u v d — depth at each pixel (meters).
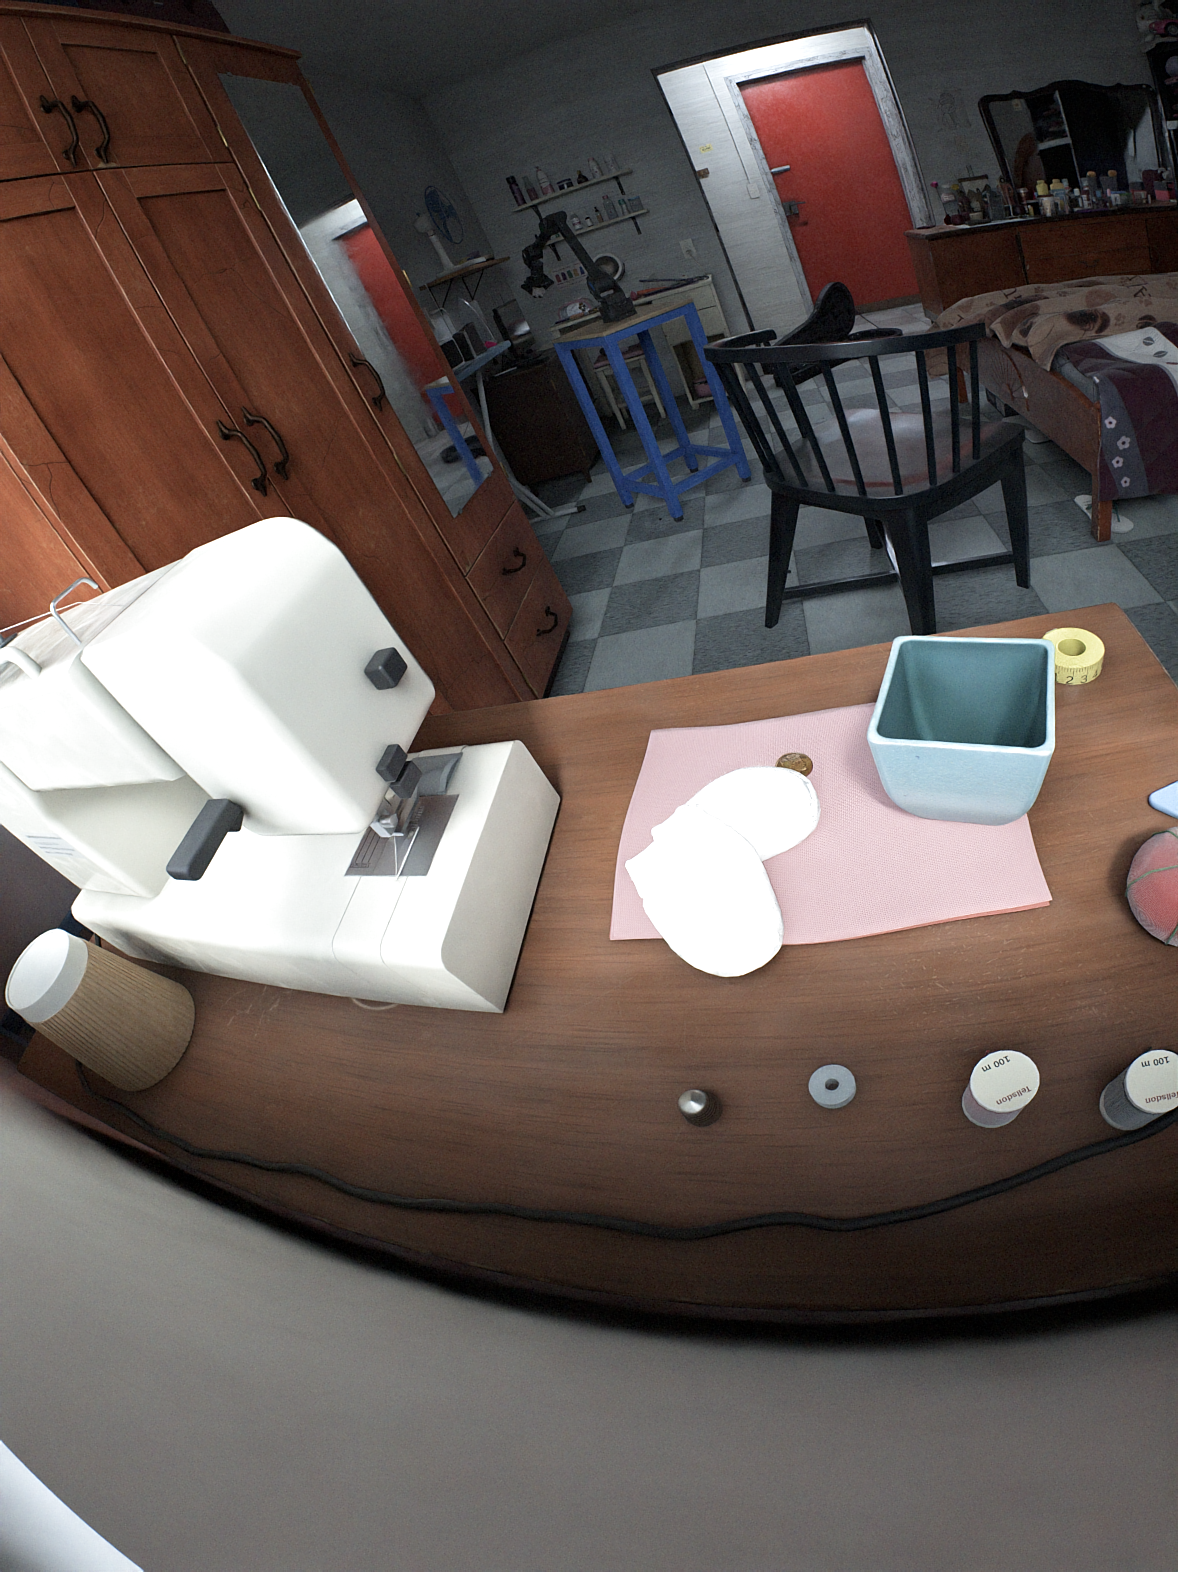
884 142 3.617
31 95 0.507
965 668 0.345
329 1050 0.350
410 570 1.294
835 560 1.923
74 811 0.375
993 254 2.680
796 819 0.361
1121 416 1.291
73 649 0.258
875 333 3.805
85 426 0.659
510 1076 0.308
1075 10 1.936
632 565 2.329
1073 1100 0.202
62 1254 0.089
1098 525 1.515
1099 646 0.382
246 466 0.911
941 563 1.555
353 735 0.294
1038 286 1.989
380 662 0.307
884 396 1.058
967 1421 0.066
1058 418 1.601
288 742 0.258
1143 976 0.230
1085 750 0.343
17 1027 0.743
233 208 0.913
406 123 2.739
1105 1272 0.136
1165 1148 0.165
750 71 3.365
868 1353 0.148
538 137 3.052
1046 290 1.981
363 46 1.956
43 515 0.611
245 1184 0.278
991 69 2.336
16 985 0.324
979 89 2.436
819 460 1.249
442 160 3.089
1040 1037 0.232
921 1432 0.065
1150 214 2.307
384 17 1.753
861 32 3.018
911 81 2.502
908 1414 0.078
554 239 3.344
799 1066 0.267
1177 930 0.221
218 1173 0.286
